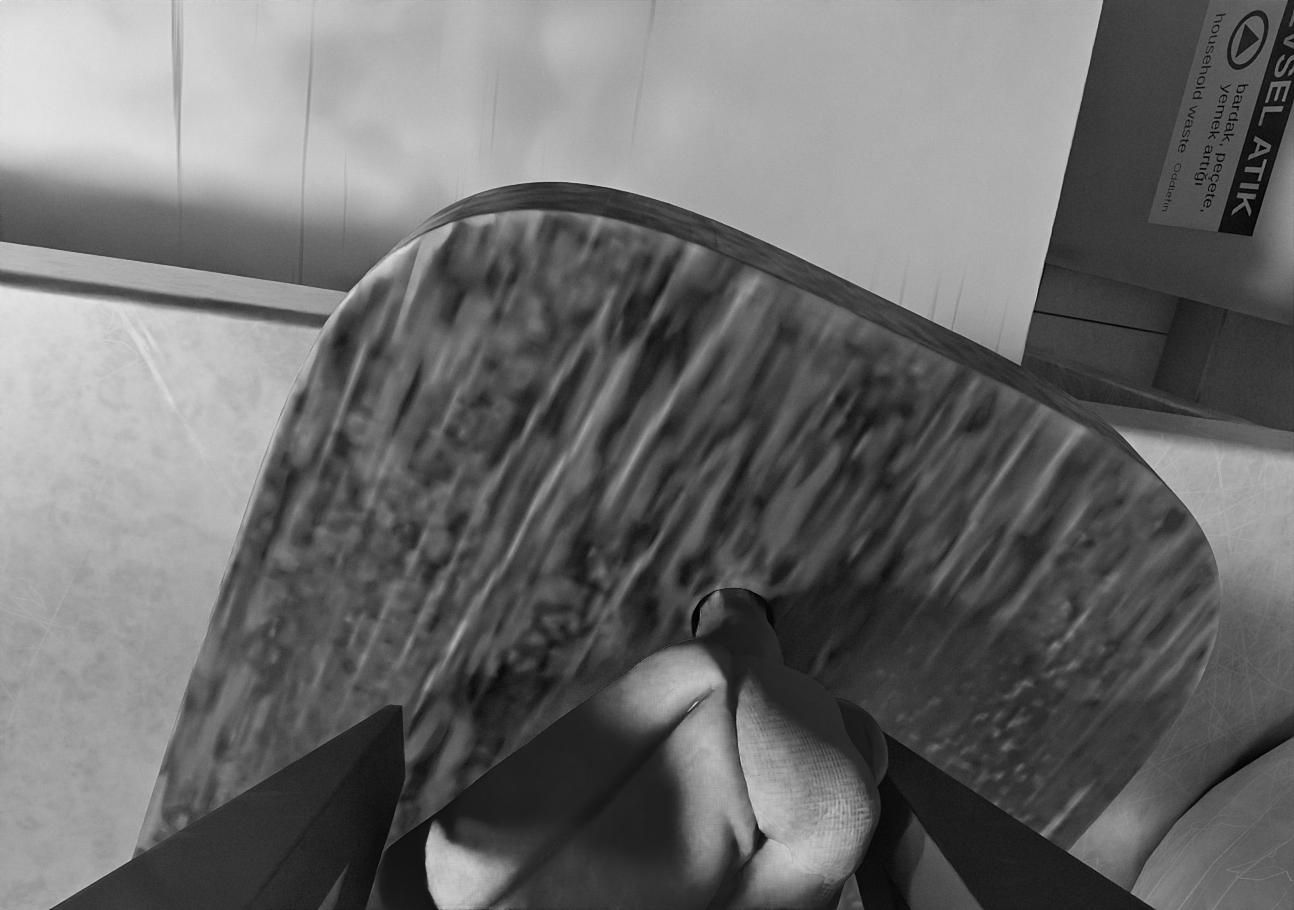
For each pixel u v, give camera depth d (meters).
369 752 0.106
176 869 0.083
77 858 0.228
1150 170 0.954
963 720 0.126
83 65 0.279
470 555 0.118
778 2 0.322
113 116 0.284
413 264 0.103
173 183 0.293
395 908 0.107
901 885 0.100
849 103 0.337
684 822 0.087
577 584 0.119
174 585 0.216
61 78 0.278
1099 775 0.130
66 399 0.200
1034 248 0.371
